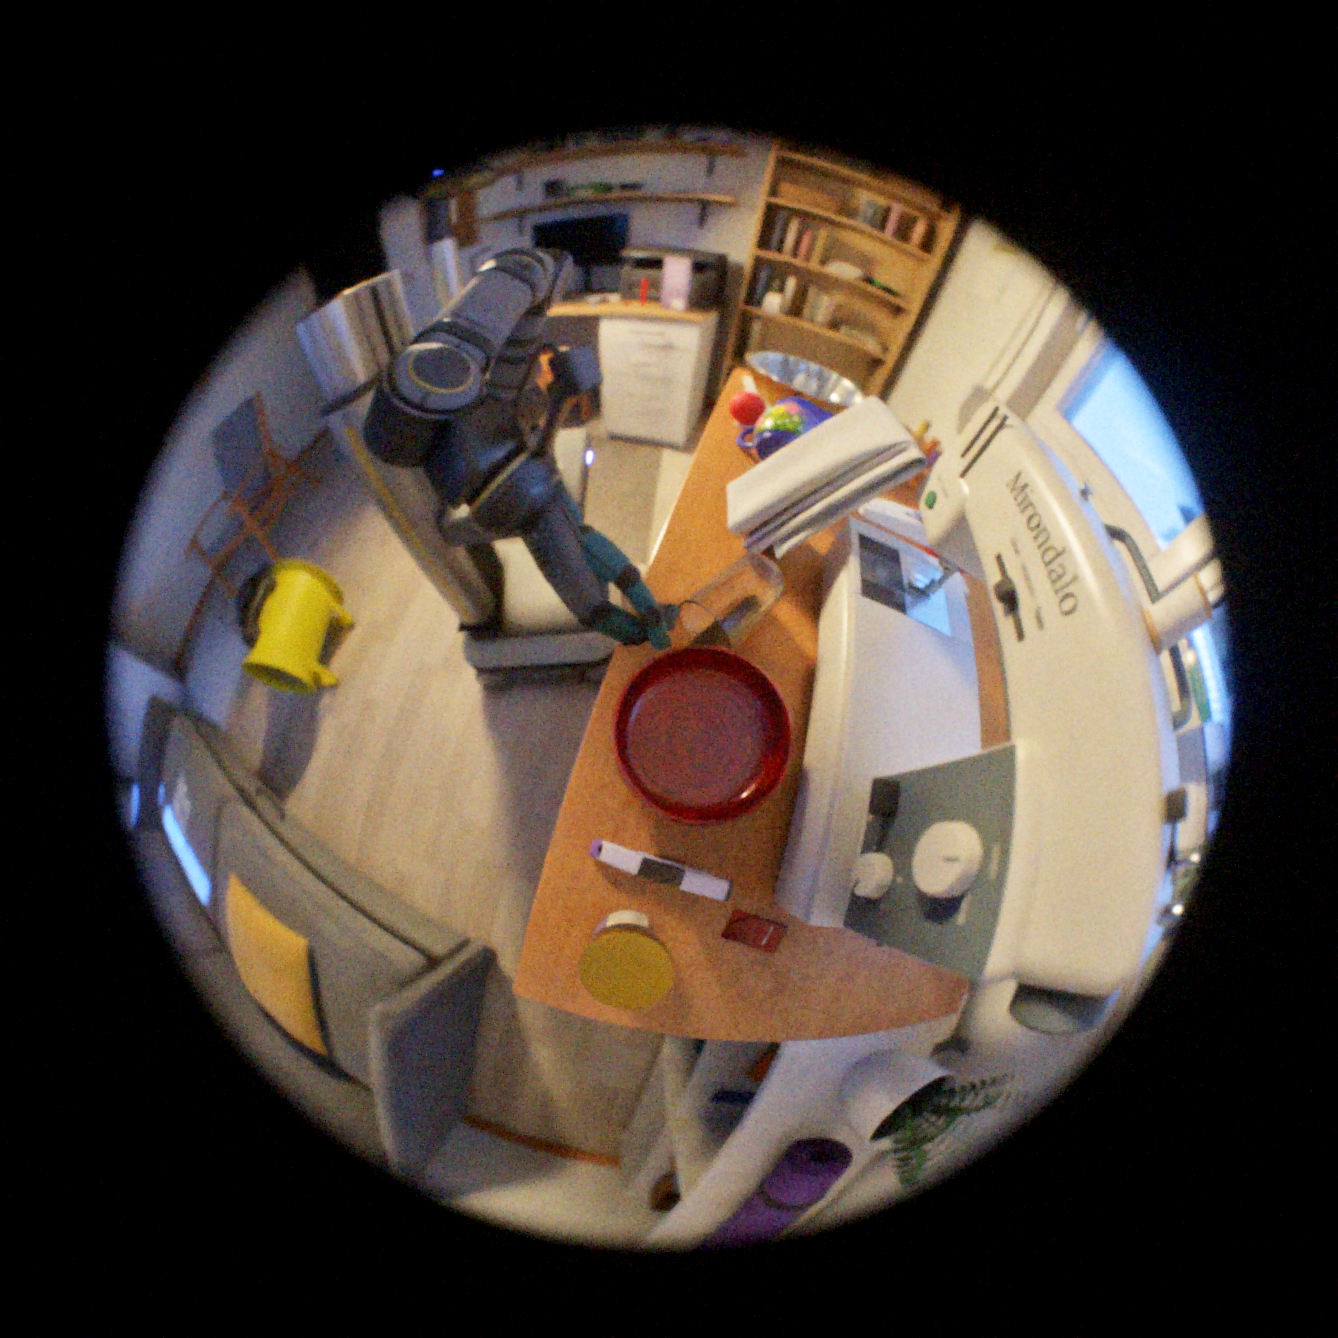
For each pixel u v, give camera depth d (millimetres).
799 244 637
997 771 116
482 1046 655
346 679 1028
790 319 946
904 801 182
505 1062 642
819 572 412
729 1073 460
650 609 219
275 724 916
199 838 345
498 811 954
